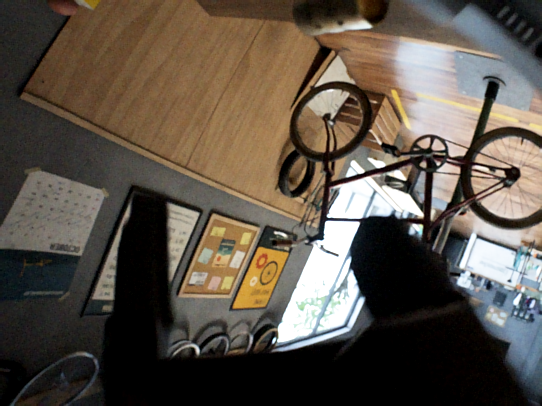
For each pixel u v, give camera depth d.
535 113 2.056
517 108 2.103
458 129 2.870
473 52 1.786
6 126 0.942
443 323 0.060
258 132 2.198
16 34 0.899
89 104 1.181
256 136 2.192
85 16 1.057
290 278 3.169
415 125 3.225
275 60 2.129
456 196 1.799
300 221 2.999
